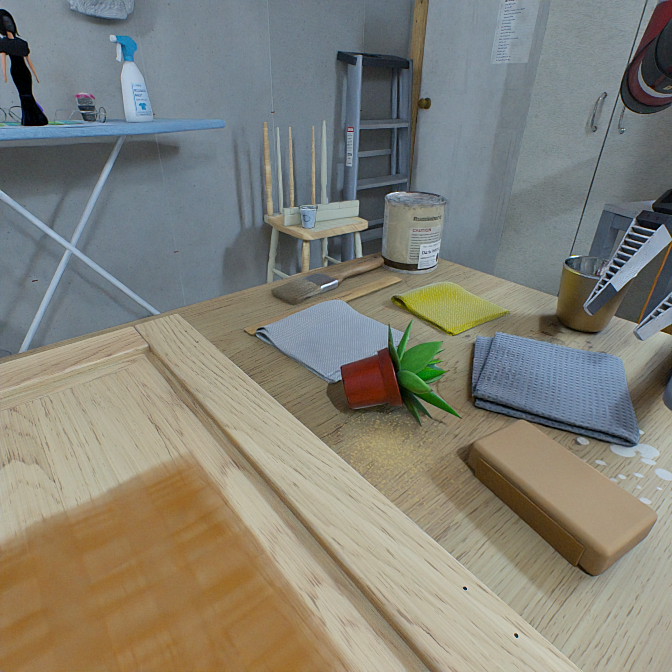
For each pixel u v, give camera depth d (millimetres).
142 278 2081
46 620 230
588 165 1656
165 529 278
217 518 286
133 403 390
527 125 1781
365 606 247
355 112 2295
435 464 380
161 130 1495
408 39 2539
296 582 252
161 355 460
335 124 2444
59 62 1576
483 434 414
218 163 2100
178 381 432
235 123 2077
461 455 390
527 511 324
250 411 381
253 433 357
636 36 1438
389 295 695
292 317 584
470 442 404
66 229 1797
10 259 1713
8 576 250
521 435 370
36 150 1632
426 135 2661
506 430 375
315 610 239
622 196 1601
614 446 401
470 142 2456
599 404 436
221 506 294
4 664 212
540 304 672
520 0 2037
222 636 224
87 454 335
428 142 2662
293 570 260
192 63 1857
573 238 1779
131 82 1485
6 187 1618
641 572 296
